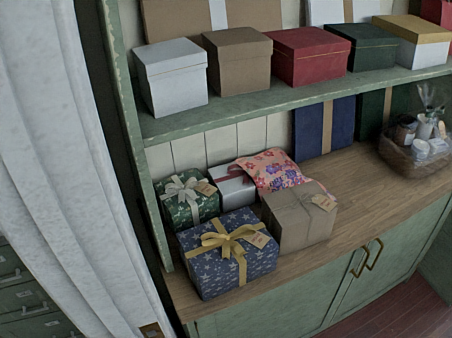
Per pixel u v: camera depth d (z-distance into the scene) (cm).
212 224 81.6
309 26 86.1
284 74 71.7
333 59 70.7
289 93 68.8
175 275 81.8
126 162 95.6
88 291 38.9
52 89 24.7
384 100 117.0
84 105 27.4
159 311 51.3
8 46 21.0
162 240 74.4
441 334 130.4
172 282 80.2
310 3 82.1
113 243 37.4
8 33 20.4
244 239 77.0
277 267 82.1
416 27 78.0
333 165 112.0
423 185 101.0
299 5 85.4
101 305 41.7
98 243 36.5
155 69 57.1
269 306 93.9
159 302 52.7
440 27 82.0
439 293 148.2
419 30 75.6
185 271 82.7
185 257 75.5
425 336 132.0
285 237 79.7
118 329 46.9
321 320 127.0
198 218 92.0
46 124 26.2
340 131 114.9
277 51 70.4
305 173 109.6
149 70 56.7
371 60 76.7
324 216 80.3
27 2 19.8
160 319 52.9
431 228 123.7
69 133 27.7
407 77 76.8
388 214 92.7
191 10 71.9
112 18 43.4
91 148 30.1
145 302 47.0
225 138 103.2
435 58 82.4
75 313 42.6
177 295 77.2
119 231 37.5
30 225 31.2
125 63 48.3
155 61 57.0
